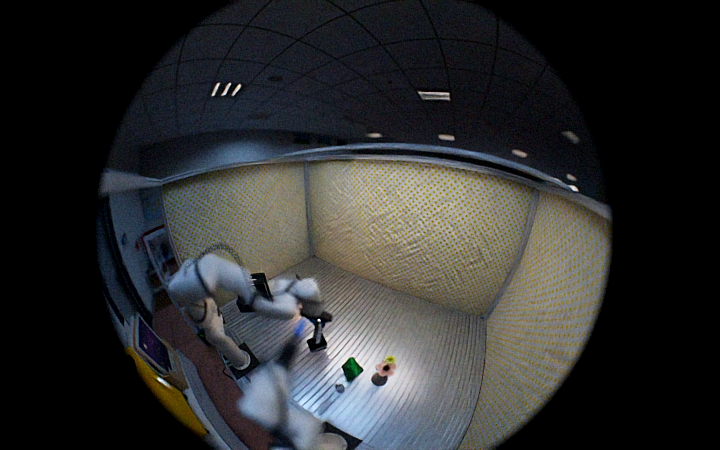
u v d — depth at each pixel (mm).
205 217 707
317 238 1515
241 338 668
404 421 314
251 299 351
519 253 578
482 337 666
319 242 1516
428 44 707
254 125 3453
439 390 432
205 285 265
